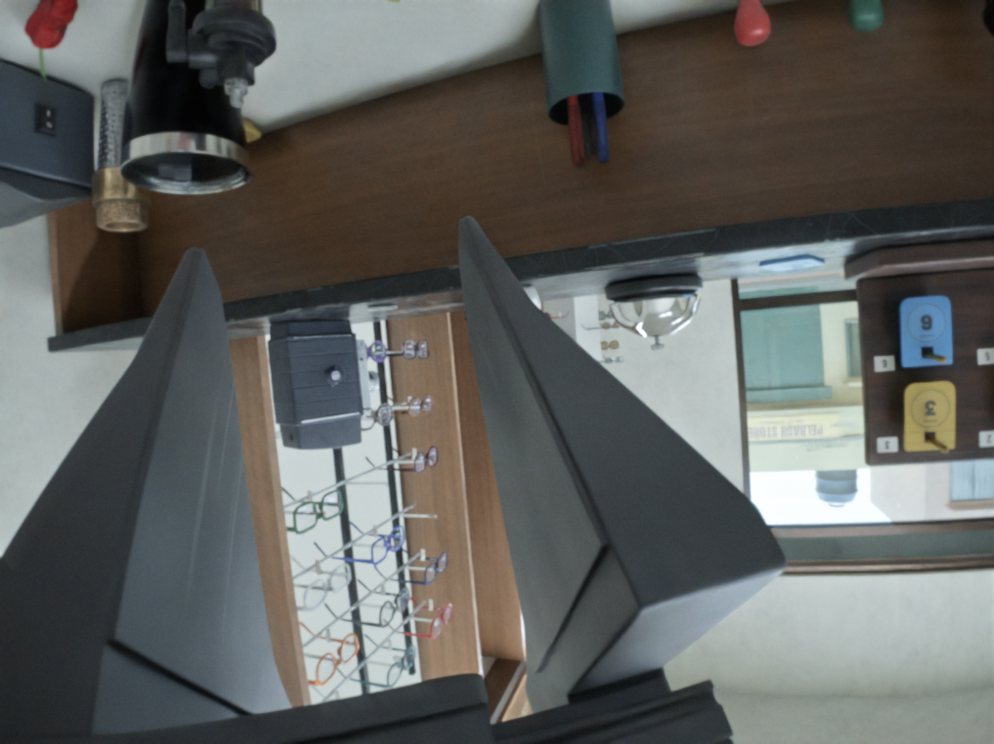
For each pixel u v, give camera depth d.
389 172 0.583
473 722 0.051
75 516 0.061
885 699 2.559
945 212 0.308
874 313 0.422
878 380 0.424
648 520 0.065
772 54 0.448
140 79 0.330
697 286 0.448
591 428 0.073
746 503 0.067
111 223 0.484
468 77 0.545
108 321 0.675
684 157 0.481
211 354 0.095
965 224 0.305
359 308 0.493
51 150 0.430
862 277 0.420
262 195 0.643
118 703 0.053
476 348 0.110
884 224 0.322
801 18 0.436
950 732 2.169
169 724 0.063
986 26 0.348
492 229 0.548
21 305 0.655
